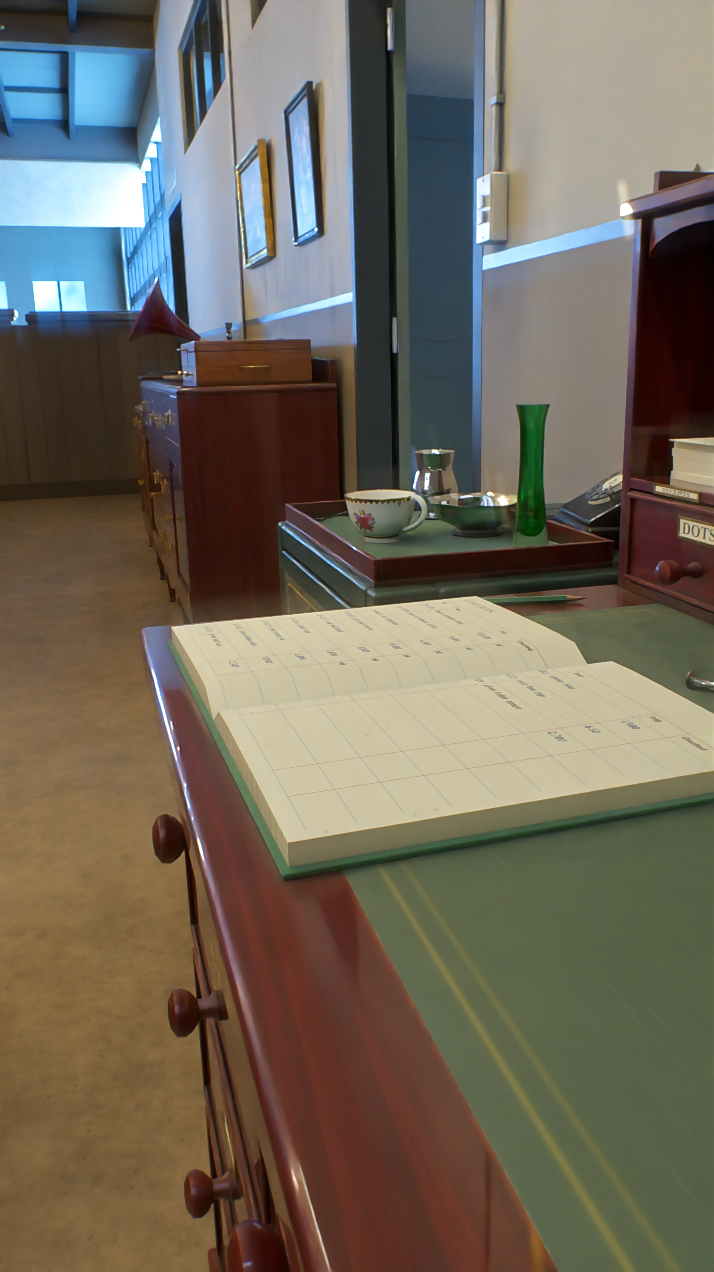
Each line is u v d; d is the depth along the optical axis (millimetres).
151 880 1959
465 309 4448
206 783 539
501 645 718
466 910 409
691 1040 328
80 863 2033
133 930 1787
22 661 3451
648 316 895
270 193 3868
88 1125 1330
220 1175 848
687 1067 316
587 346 1616
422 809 466
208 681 654
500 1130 292
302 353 3075
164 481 3679
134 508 7110
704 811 491
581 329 1629
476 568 1063
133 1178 1241
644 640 787
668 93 1342
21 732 2776
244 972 371
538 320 1774
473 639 734
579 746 533
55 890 1931
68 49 7142
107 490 7871
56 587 4606
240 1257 340
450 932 393
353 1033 336
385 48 2835
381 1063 321
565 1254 251
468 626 772
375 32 2706
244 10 4009
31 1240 1156
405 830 455
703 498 823
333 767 512
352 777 500
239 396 3010
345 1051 327
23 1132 1320
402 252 2875
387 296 2896
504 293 1900
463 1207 266
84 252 15099
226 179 4813
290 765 516
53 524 6472
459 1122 295
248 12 3938
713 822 480
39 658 3482
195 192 5907
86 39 7125
